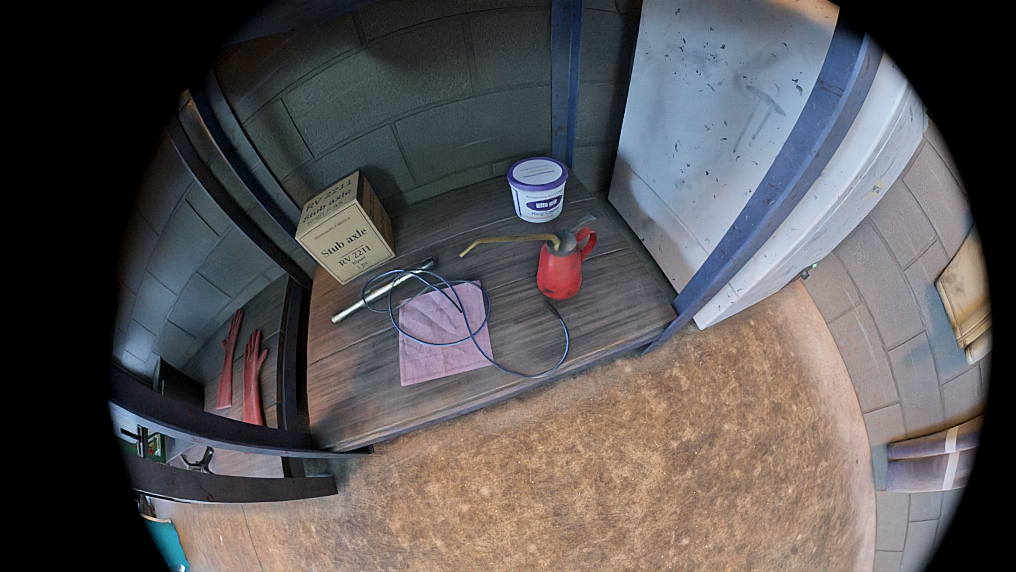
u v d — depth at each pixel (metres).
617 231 0.539
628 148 0.548
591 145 0.640
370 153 0.423
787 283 0.581
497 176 0.642
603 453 0.513
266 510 0.389
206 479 0.120
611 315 0.458
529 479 0.493
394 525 0.438
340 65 0.203
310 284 0.613
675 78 0.299
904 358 0.293
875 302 0.395
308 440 0.357
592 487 0.486
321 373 0.413
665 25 0.216
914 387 0.244
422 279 0.474
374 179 0.488
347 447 0.384
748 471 0.476
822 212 0.202
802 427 0.504
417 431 0.528
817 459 0.461
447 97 0.389
